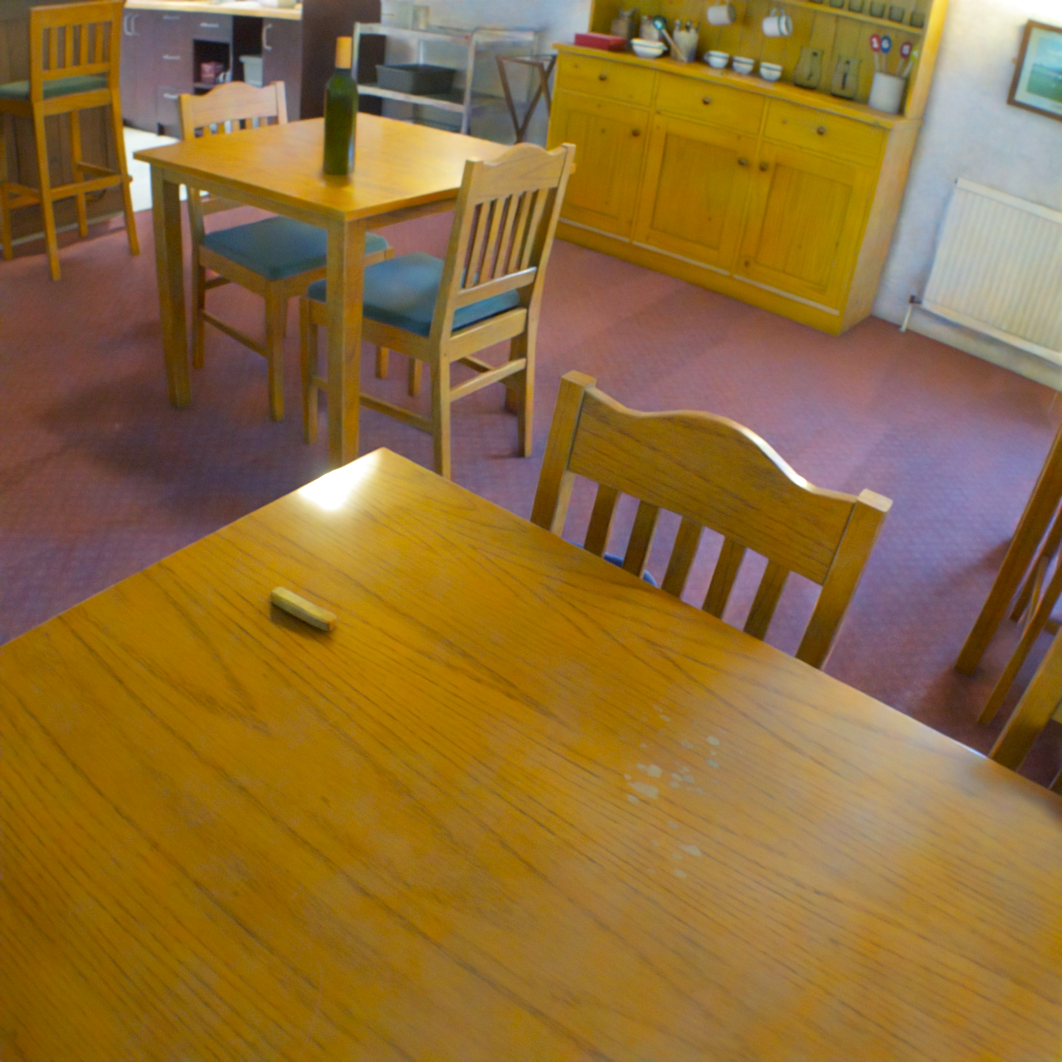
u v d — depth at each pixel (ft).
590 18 12.188
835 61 11.121
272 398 8.010
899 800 2.154
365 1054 1.521
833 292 11.284
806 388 10.051
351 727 2.184
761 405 9.525
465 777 2.099
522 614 2.599
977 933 1.833
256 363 9.080
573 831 2.004
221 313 10.053
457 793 2.058
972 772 2.248
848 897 1.907
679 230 12.256
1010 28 9.584
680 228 12.233
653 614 2.661
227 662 2.309
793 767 2.221
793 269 11.507
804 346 11.107
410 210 6.273
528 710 2.298
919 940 1.817
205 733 2.106
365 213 5.776
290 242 7.743
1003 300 11.053
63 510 6.730
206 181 6.529
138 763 2.002
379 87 14.275
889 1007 1.678
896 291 12.168
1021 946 1.804
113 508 6.825
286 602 2.474
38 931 1.608
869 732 2.345
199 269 8.173
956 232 11.063
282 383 7.972
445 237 13.034
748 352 10.689
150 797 1.929
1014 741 2.502
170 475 7.279
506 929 1.781
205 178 6.337
